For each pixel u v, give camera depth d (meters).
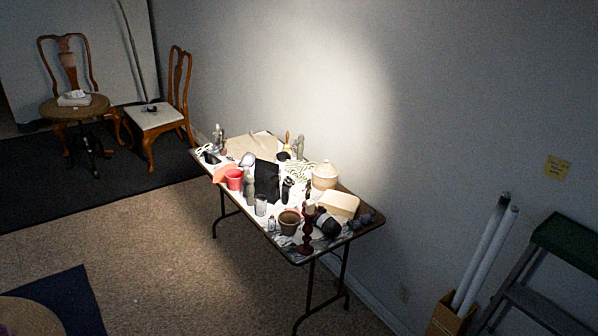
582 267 1.241
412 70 1.717
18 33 3.626
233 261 2.730
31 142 3.894
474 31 1.444
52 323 1.748
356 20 1.898
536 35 1.281
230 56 3.070
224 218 2.876
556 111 1.297
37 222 2.925
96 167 3.594
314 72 2.276
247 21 2.716
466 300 1.663
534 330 1.595
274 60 2.581
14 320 1.748
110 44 4.131
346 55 2.023
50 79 3.958
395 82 1.813
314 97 2.344
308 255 1.786
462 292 1.749
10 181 3.331
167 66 4.362
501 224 1.436
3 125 4.164
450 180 1.720
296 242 1.854
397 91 1.818
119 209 3.123
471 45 1.468
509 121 1.434
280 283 2.592
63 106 3.177
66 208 3.082
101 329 2.217
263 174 2.035
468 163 1.623
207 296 2.465
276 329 2.298
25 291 2.400
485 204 1.613
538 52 1.290
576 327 1.350
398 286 2.213
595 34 1.153
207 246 2.838
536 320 1.404
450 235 1.807
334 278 2.659
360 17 1.872
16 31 3.610
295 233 1.907
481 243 1.596
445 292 1.934
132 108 3.643
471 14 1.435
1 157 3.633
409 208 1.970
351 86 2.059
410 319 2.210
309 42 2.235
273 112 2.782
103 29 4.025
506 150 1.475
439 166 1.747
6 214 2.977
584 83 1.210
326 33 2.098
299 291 2.546
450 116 1.628
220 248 2.829
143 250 2.763
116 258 2.683
